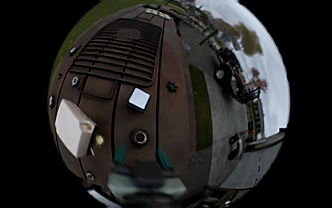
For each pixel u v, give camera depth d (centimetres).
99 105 20.0
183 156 29.3
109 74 24.0
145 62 33.3
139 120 25.8
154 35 42.2
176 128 31.7
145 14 51.3
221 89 249.2
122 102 24.5
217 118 184.4
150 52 36.5
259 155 155.5
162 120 29.8
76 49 13.6
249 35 662.2
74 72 14.9
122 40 29.1
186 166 28.4
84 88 17.6
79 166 7.2
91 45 20.1
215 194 83.2
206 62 251.6
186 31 289.9
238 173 146.5
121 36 28.8
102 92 21.4
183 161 28.6
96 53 20.9
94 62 21.7
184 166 28.0
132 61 29.1
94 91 19.8
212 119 171.1
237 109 321.8
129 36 31.3
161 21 58.0
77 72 15.4
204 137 142.7
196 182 102.8
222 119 198.7
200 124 146.3
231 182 115.4
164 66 38.0
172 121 31.7
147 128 26.3
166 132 29.2
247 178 74.8
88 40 18.8
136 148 22.4
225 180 148.2
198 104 158.3
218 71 228.2
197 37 336.5
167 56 41.5
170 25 62.6
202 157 127.6
